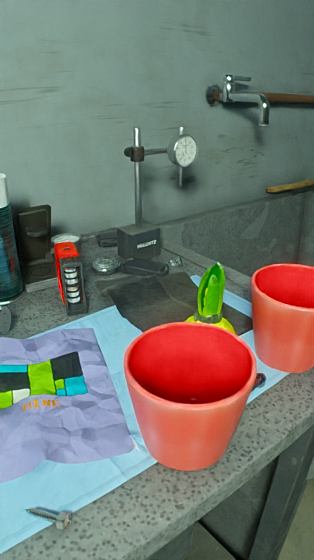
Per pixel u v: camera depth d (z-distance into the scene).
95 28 0.692
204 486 0.308
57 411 0.371
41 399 0.382
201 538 0.899
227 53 0.910
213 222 1.036
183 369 0.371
